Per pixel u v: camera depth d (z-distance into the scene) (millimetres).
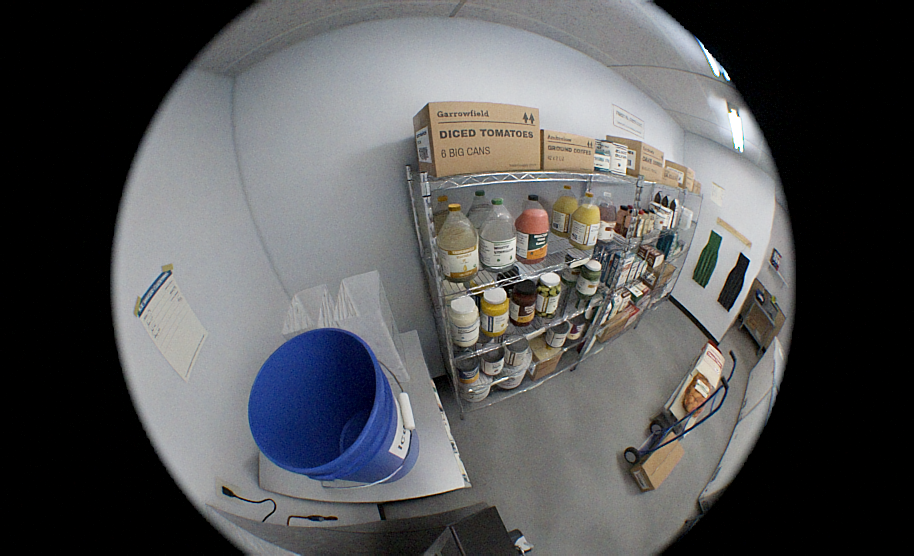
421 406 599
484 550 334
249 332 619
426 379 681
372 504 871
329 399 473
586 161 700
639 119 1001
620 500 656
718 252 1258
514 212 1219
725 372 939
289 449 248
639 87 787
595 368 1820
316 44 382
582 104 895
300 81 486
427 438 511
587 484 921
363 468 244
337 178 833
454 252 773
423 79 682
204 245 396
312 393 425
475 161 607
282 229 850
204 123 222
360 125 732
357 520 603
